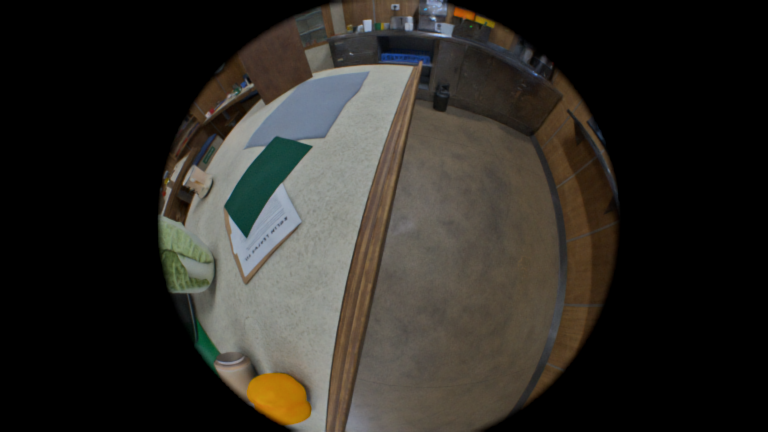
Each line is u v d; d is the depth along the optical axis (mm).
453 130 1264
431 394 588
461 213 996
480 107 1290
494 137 1260
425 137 1223
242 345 131
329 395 117
